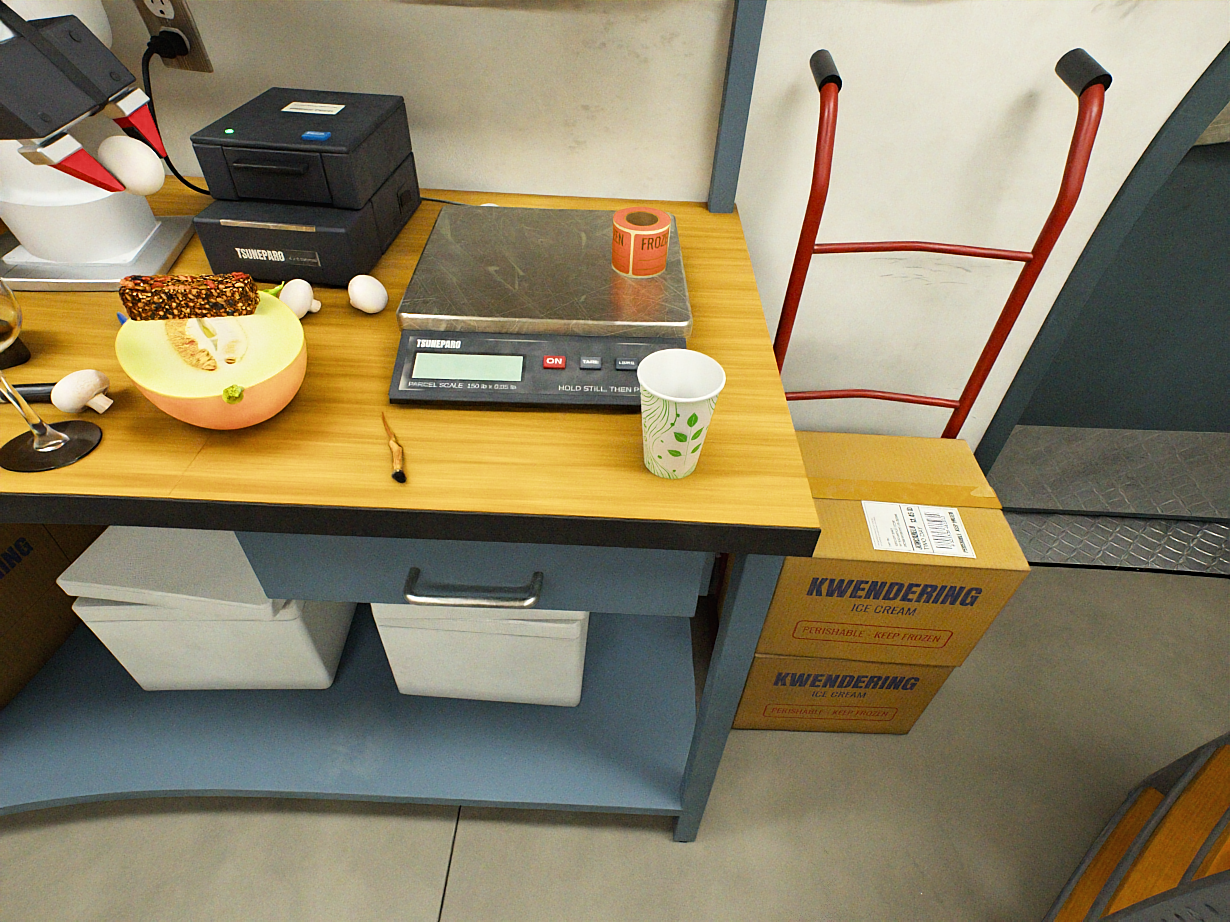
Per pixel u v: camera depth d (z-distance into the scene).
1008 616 1.653
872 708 1.346
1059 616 1.658
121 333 0.674
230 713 1.248
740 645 0.813
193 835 1.248
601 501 0.639
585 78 1.070
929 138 1.113
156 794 1.163
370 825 1.262
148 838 1.248
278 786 1.157
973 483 1.161
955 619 1.123
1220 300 1.463
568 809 1.165
